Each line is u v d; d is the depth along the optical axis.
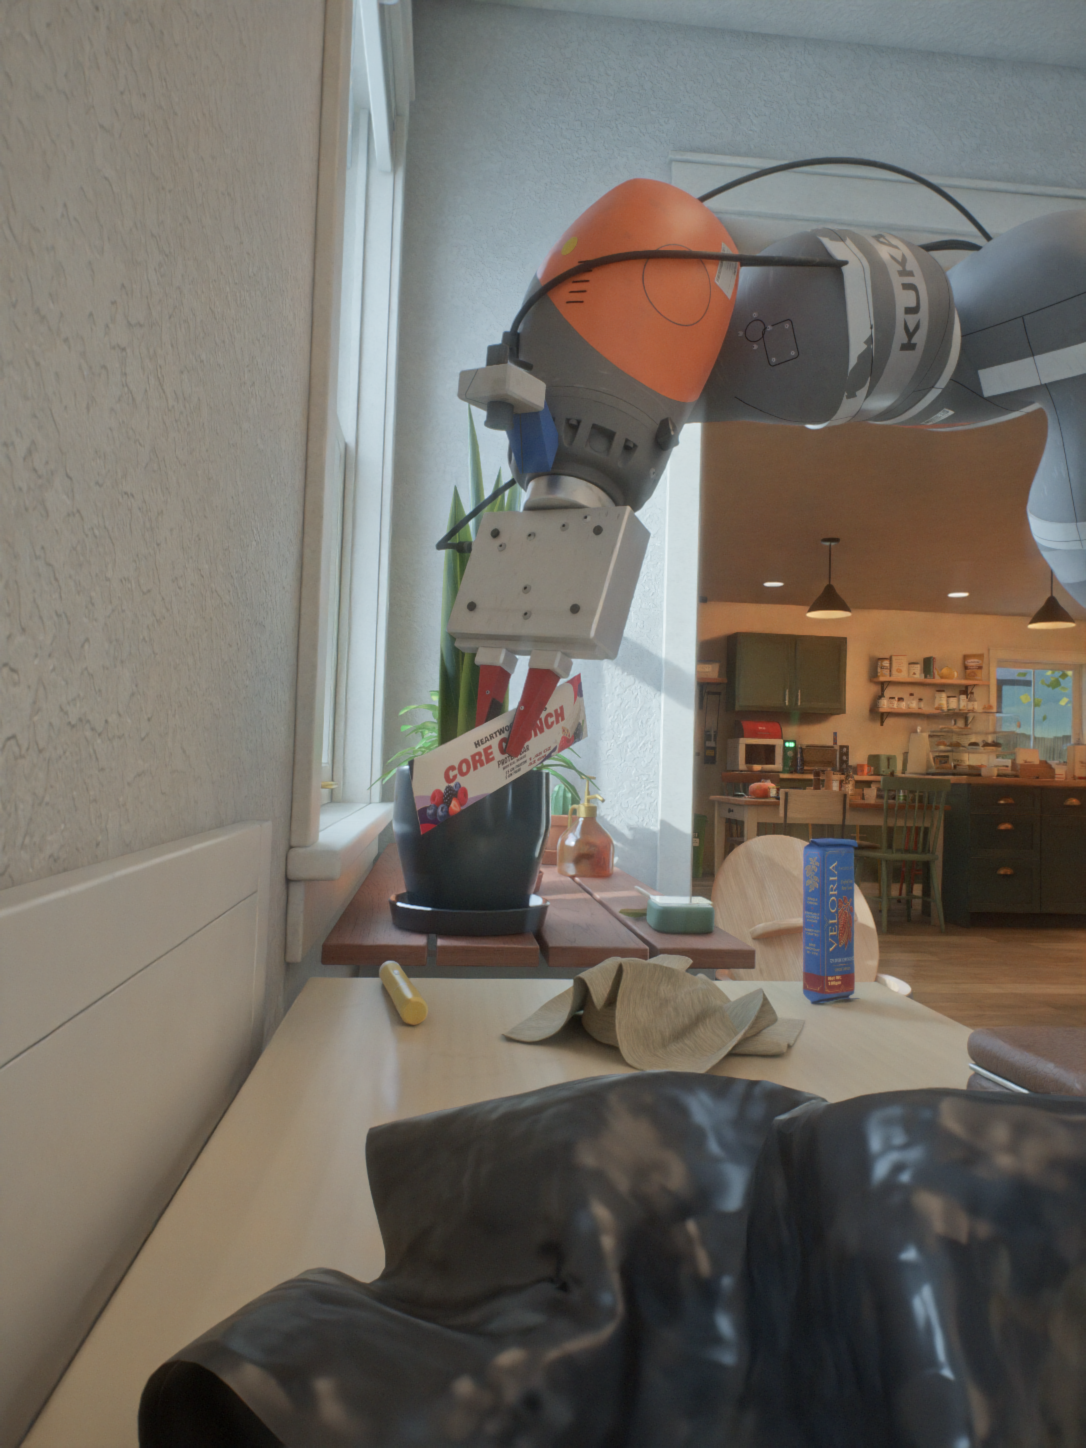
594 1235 0.232
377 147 1.724
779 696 8.642
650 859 1.964
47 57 0.294
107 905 0.321
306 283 0.814
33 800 0.303
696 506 1.986
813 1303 0.200
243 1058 0.566
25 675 0.294
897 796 5.780
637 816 1.965
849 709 9.033
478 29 1.998
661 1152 0.261
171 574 0.446
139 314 0.388
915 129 2.088
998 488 5.220
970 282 0.798
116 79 0.353
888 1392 0.171
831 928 0.691
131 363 0.381
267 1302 0.213
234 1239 0.328
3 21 0.266
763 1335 0.222
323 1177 0.379
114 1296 0.292
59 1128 0.287
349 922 0.918
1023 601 8.468
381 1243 0.328
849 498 5.494
